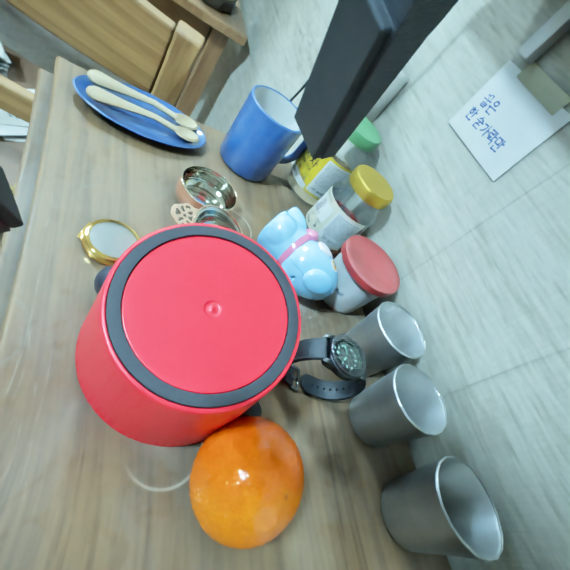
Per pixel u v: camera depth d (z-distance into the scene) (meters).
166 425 0.235
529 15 0.440
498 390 0.382
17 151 0.786
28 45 1.605
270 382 0.231
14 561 0.227
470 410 0.399
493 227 0.416
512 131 0.419
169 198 0.431
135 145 0.446
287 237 0.415
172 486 0.280
